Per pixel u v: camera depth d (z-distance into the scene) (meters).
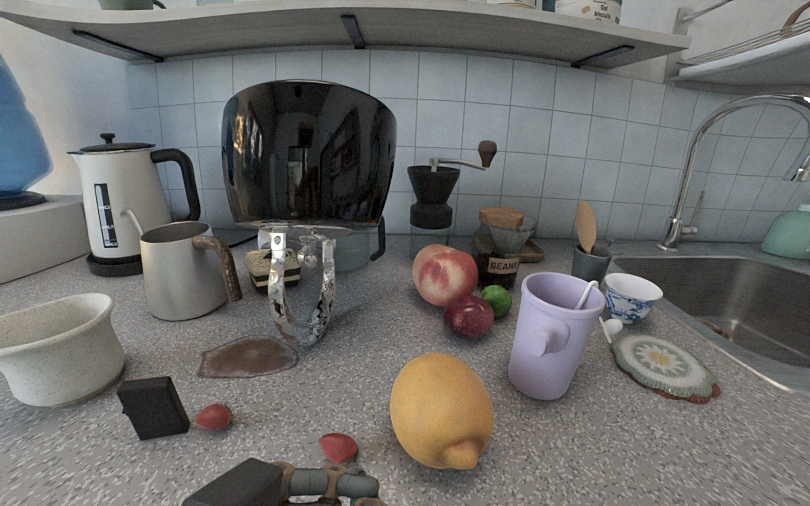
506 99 0.618
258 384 0.270
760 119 0.626
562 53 0.541
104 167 0.406
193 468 0.182
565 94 0.613
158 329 0.328
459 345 0.343
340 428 0.232
